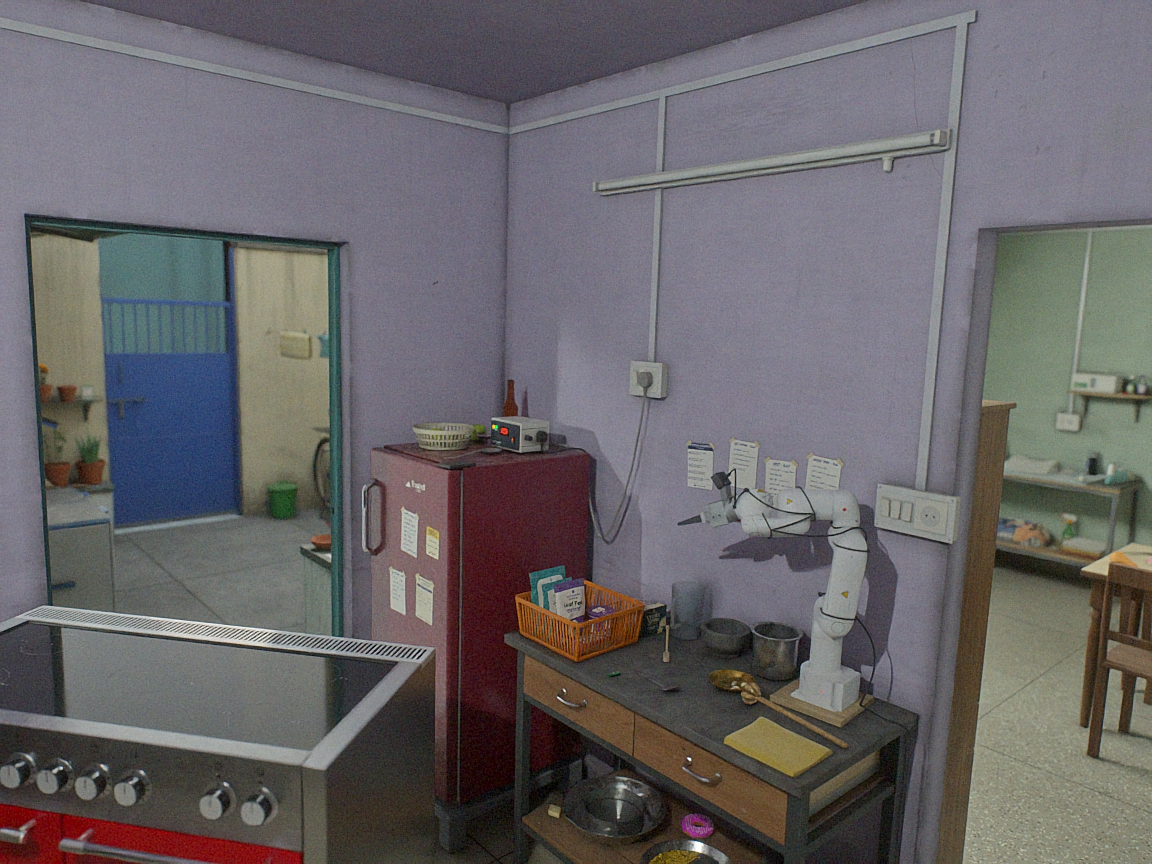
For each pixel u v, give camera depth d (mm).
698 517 2256
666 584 2823
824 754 1920
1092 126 1774
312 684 1961
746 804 1967
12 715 1759
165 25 2450
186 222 2556
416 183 3064
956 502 2025
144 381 6592
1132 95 1715
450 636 2662
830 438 2306
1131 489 5608
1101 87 1756
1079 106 1790
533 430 2918
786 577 2449
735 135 2479
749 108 2434
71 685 1918
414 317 3127
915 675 2163
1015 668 4421
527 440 2897
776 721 2091
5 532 2343
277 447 7245
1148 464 5677
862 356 2216
